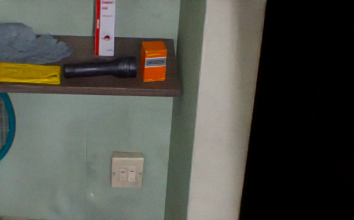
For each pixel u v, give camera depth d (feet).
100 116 7.073
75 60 6.391
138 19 6.668
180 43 6.538
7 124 7.043
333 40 12.825
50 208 7.497
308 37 12.868
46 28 6.644
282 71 10.571
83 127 7.113
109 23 6.346
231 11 5.148
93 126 7.115
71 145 7.191
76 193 7.437
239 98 5.451
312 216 13.996
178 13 6.669
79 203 7.493
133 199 7.514
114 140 7.199
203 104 5.453
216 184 5.769
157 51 6.131
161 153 7.299
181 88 6.401
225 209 5.879
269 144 9.465
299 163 11.282
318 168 11.798
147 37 6.751
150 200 7.534
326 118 11.362
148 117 7.113
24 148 7.170
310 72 10.608
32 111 7.000
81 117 7.064
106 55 6.474
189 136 5.830
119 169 7.179
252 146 11.511
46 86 6.082
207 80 5.369
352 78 13.669
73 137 7.153
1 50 6.245
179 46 6.607
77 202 7.486
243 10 5.150
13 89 6.072
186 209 5.914
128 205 7.543
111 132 7.158
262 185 9.731
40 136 7.124
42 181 7.349
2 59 6.240
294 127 13.011
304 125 13.007
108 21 6.337
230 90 5.417
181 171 6.283
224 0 5.108
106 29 6.368
